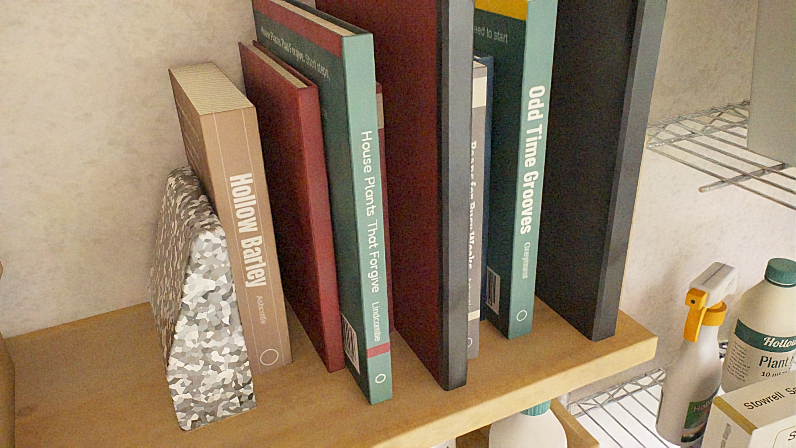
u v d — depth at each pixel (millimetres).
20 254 493
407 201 420
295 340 496
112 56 463
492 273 483
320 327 450
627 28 375
